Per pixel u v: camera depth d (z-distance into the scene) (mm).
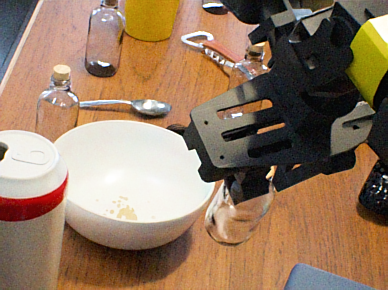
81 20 1221
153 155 954
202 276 879
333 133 638
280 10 634
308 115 611
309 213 978
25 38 1167
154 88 1120
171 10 1188
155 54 1183
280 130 628
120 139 951
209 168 611
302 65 575
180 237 917
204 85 1143
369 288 845
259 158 615
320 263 919
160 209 927
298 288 830
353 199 1009
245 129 639
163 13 1183
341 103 607
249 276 889
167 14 1187
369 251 945
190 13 1283
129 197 938
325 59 554
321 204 993
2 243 736
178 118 1078
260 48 1031
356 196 1014
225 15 1294
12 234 732
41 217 732
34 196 720
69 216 851
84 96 1084
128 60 1161
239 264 900
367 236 963
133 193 942
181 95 1117
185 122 1074
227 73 1166
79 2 1259
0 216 722
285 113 635
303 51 569
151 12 1178
